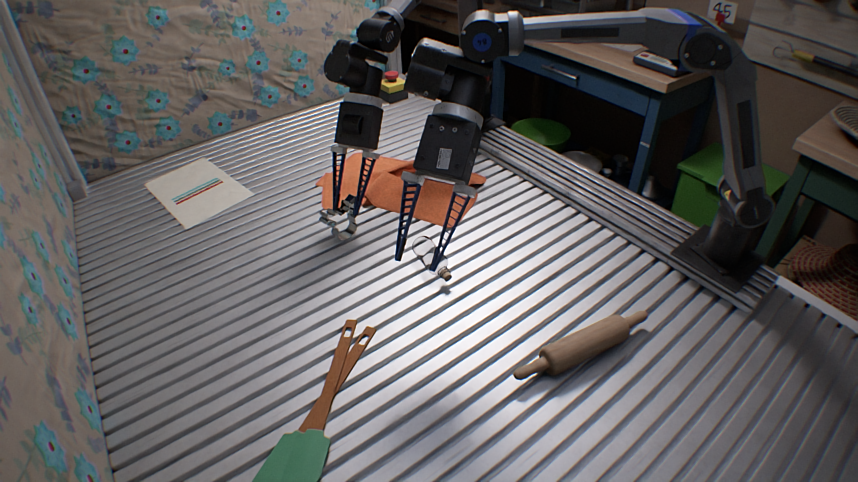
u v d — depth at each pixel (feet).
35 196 2.381
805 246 4.762
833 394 1.856
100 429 1.839
